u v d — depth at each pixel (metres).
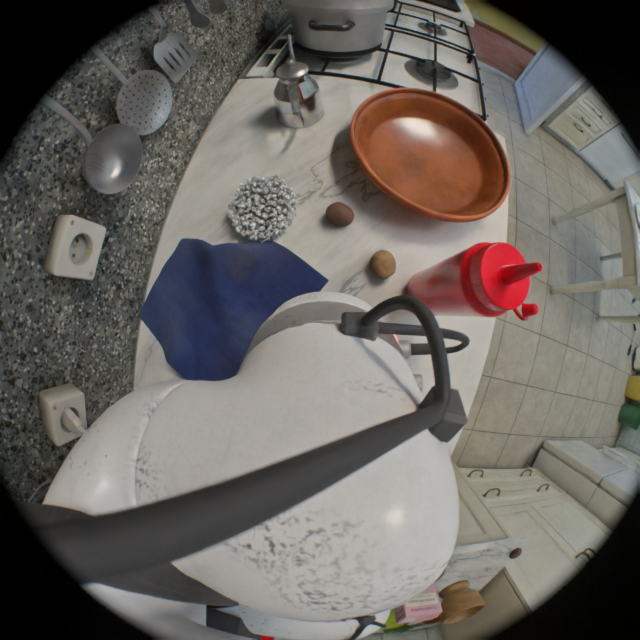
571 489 0.755
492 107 1.195
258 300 0.398
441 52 0.405
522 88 1.041
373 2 0.202
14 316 0.137
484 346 0.383
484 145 0.334
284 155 0.392
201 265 0.392
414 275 0.369
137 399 0.062
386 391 0.061
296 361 0.072
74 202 0.194
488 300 0.180
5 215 0.090
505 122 1.195
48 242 0.172
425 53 0.408
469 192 0.369
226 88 0.381
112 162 0.205
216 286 0.380
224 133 0.396
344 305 0.107
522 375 1.244
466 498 0.705
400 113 0.362
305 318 0.096
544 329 1.229
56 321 0.214
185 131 0.347
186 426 0.052
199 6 0.141
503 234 0.376
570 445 1.074
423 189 0.373
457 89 0.410
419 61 0.389
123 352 0.377
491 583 0.388
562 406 1.226
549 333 1.227
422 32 0.403
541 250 1.217
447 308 0.258
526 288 0.174
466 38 0.392
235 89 0.393
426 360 0.389
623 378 1.166
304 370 0.068
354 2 0.202
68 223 0.174
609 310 1.177
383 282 0.389
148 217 0.357
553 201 1.196
